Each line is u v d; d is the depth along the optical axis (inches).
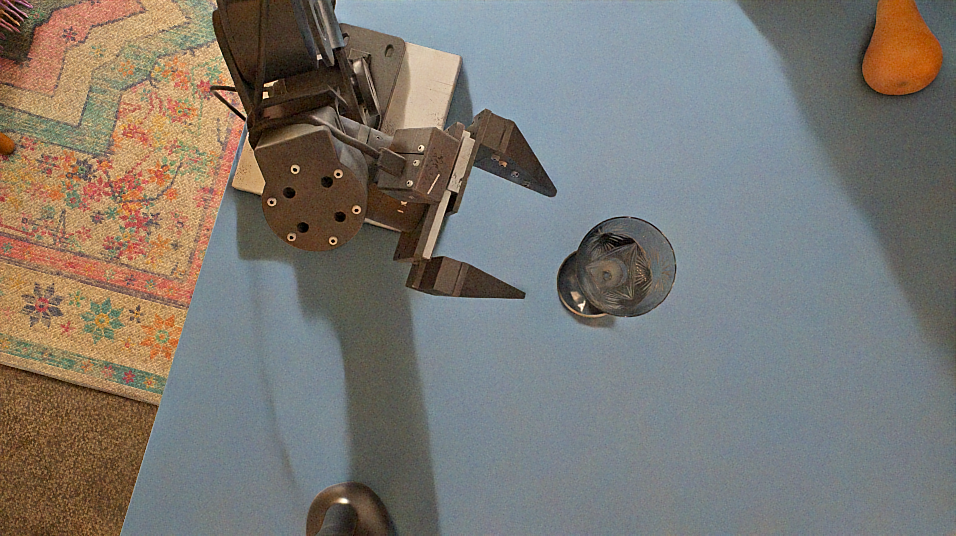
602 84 29.49
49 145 58.72
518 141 20.73
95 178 58.43
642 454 28.05
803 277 28.69
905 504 27.83
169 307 57.40
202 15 59.72
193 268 57.69
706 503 27.86
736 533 27.75
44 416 56.85
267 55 17.69
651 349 28.44
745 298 28.62
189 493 27.98
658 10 29.78
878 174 29.08
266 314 28.64
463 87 29.50
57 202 58.26
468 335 28.53
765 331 28.49
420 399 28.29
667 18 29.75
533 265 28.78
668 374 28.35
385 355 28.47
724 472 27.97
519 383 28.34
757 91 29.43
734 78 29.49
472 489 27.95
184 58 59.37
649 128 29.30
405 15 29.81
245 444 28.16
